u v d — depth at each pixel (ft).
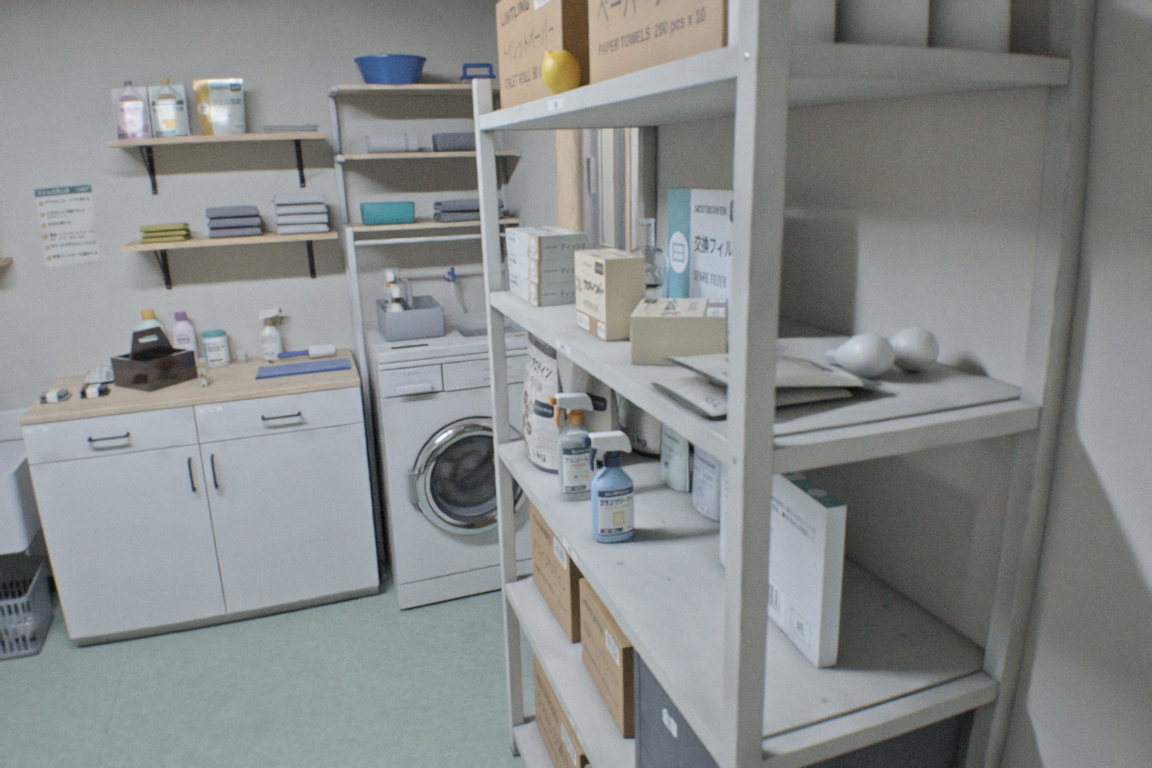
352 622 9.542
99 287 9.774
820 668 3.582
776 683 3.493
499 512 6.725
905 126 3.792
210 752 7.407
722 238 4.471
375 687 8.344
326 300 10.688
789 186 4.734
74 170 9.375
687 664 3.642
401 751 7.416
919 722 3.309
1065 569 3.183
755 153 2.432
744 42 2.413
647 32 3.526
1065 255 2.942
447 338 9.488
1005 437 3.433
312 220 9.698
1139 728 2.874
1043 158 2.947
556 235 5.398
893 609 4.019
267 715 7.944
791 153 4.681
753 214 2.479
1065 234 2.918
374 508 10.581
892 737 3.501
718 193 4.460
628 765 4.772
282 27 9.755
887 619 3.935
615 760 4.816
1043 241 2.995
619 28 3.782
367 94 10.054
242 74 9.737
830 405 3.152
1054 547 3.231
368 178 10.495
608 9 3.871
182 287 10.088
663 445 5.631
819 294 4.570
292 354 10.251
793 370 3.191
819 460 2.805
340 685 8.393
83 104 9.235
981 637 3.671
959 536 3.753
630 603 4.144
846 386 3.209
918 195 3.766
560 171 8.788
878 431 2.876
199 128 9.725
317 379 9.355
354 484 9.553
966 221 3.508
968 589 3.728
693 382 3.341
